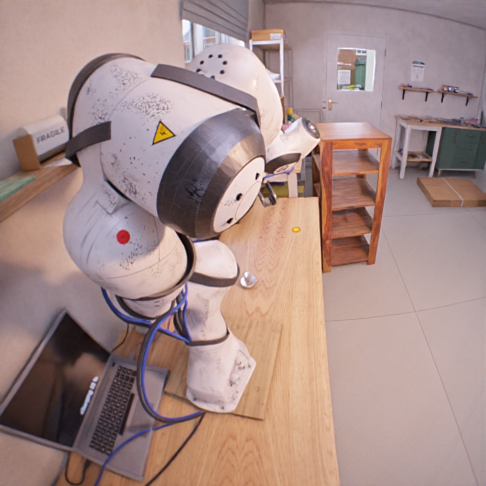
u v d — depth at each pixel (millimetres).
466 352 1163
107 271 128
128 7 501
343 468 630
